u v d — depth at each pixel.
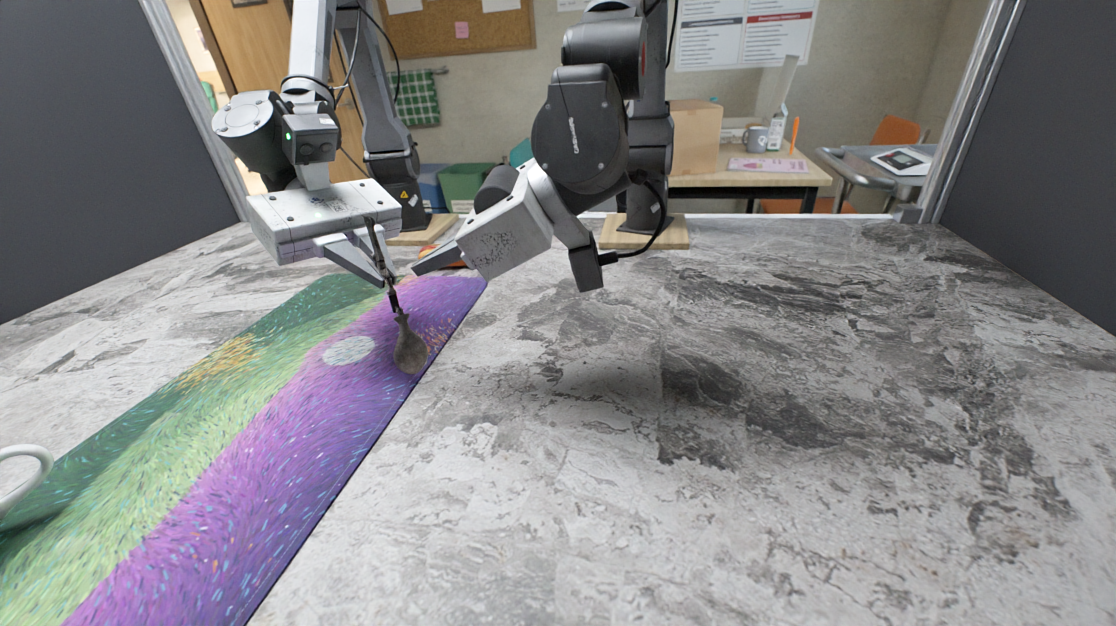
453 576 0.277
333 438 0.384
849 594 0.252
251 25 2.495
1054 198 0.510
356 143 2.725
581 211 0.348
